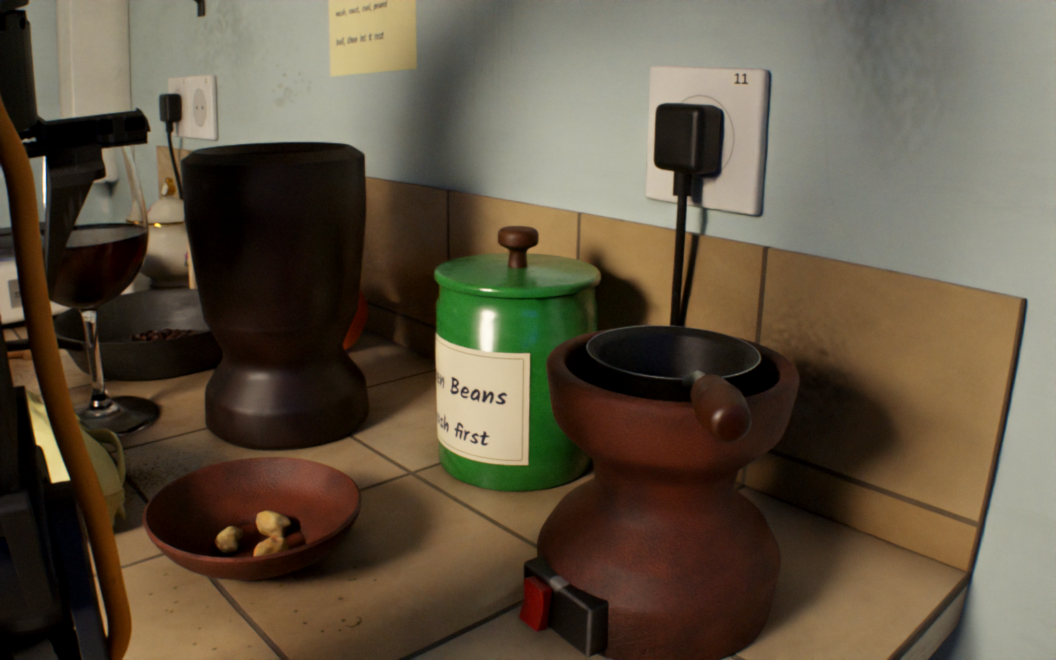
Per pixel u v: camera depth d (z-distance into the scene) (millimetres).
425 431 593
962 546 415
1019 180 371
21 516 200
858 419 452
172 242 949
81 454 227
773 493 502
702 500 355
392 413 623
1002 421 391
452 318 494
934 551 428
